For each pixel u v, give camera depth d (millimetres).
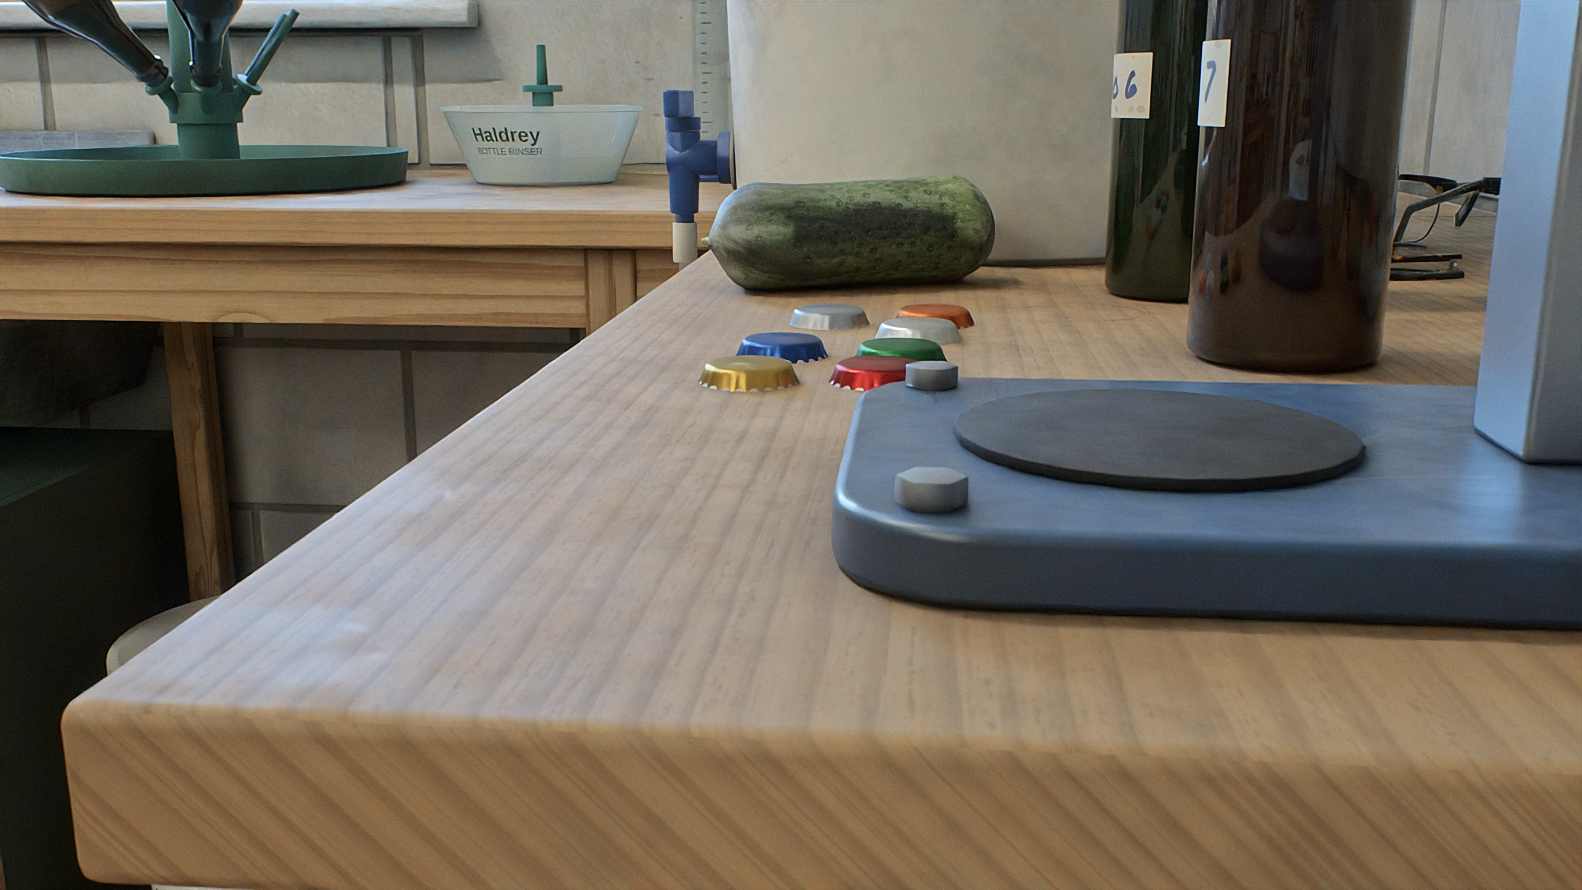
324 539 311
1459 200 1295
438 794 223
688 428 413
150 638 1612
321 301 1252
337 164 1395
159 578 1889
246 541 1967
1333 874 212
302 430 1921
